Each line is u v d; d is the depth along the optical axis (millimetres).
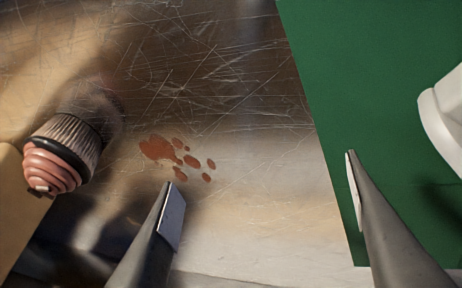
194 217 344
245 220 319
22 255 621
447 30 135
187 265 479
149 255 134
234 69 185
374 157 209
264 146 229
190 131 237
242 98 200
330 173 232
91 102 241
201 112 219
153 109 229
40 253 612
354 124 192
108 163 305
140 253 133
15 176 334
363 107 181
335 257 335
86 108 248
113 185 338
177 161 270
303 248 336
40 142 234
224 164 257
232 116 214
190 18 166
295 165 236
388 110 178
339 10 143
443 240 262
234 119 216
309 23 152
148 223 145
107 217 416
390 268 98
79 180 256
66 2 175
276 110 201
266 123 211
